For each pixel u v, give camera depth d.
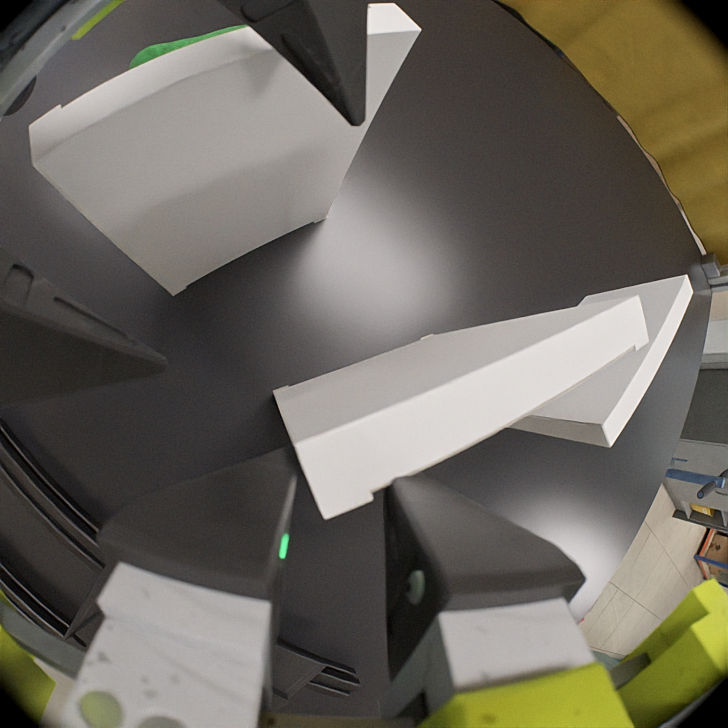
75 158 0.074
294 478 0.076
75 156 0.073
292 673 0.231
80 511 0.220
